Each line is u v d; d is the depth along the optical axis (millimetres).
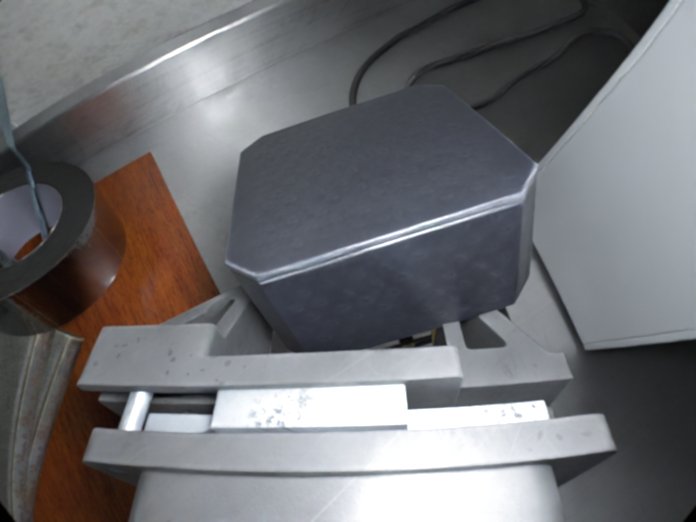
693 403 240
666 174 148
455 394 79
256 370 78
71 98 262
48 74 243
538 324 262
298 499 63
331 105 323
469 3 355
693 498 216
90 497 228
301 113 321
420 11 357
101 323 266
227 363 80
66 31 226
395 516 60
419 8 358
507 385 96
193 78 302
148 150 314
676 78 126
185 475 67
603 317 221
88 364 82
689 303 155
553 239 249
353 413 72
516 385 96
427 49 341
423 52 340
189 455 66
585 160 195
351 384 75
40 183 244
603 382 248
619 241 189
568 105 319
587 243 216
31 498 217
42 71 238
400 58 338
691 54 115
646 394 244
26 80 236
